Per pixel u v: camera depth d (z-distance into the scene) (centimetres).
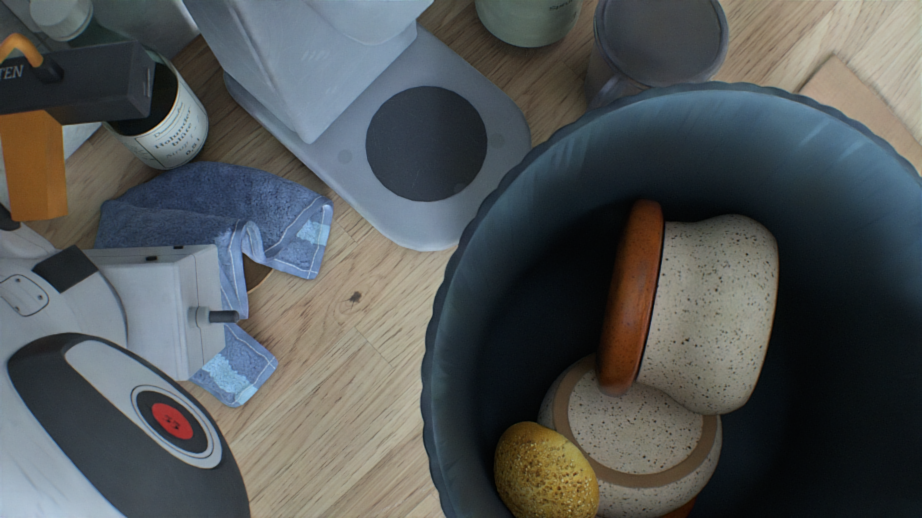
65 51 39.0
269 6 46.4
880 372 45.8
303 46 53.5
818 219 46.3
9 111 38.6
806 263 51.8
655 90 36.7
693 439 53.3
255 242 62.7
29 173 39.4
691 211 56.0
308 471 64.4
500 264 48.3
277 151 69.2
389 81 68.2
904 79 70.5
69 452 27.9
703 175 48.6
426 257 67.5
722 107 38.5
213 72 70.6
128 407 30.1
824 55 70.9
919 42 71.3
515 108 67.8
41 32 54.4
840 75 70.0
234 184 66.0
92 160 69.2
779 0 71.9
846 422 49.8
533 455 49.6
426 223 66.0
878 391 45.9
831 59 70.3
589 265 65.0
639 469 51.9
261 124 68.9
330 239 67.8
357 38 31.8
